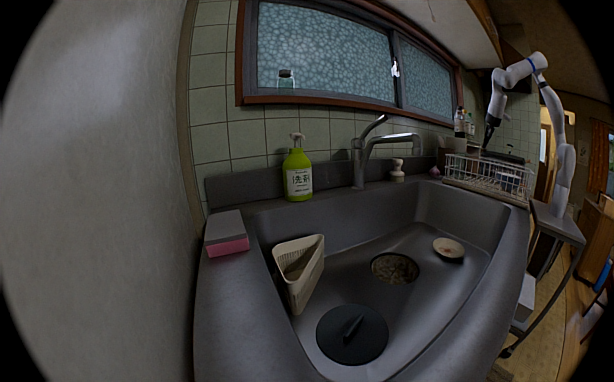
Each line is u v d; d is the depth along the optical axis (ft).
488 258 1.225
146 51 0.436
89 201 0.230
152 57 0.514
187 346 0.521
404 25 1.796
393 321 0.932
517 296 0.304
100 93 0.229
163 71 0.699
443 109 2.923
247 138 1.461
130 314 0.279
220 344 0.372
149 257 0.514
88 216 0.220
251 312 0.504
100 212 0.273
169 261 0.696
